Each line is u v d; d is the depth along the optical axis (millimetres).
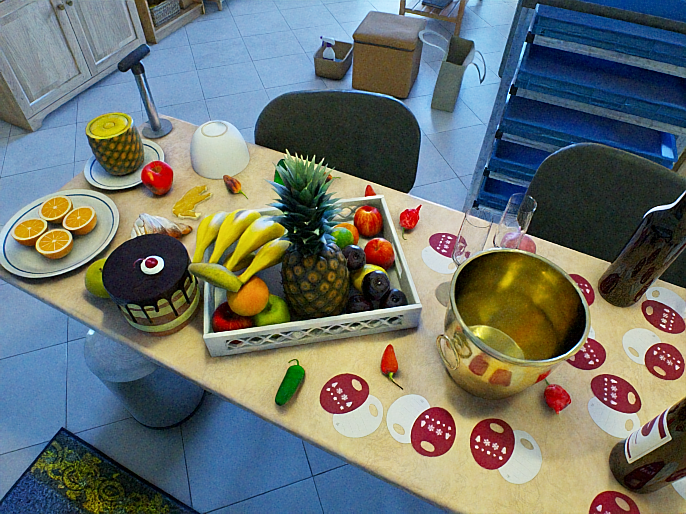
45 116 2794
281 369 828
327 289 788
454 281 711
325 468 1562
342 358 844
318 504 1489
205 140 1104
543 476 715
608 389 808
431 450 741
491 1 4103
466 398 798
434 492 700
